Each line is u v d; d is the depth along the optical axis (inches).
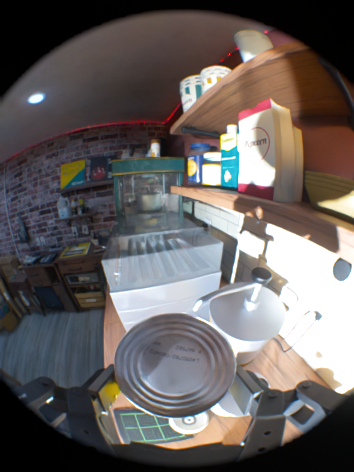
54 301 47.91
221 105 11.10
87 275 51.79
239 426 4.34
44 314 45.44
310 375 7.10
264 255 18.77
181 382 2.18
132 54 9.97
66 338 39.31
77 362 30.94
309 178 6.33
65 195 50.81
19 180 35.88
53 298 47.32
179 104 37.10
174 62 14.72
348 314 6.07
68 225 55.94
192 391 1.99
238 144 12.89
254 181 9.85
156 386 2.06
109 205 60.53
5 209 35.45
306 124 8.24
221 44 7.51
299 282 13.16
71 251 50.73
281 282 15.91
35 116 15.80
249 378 2.01
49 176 44.21
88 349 38.23
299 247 13.14
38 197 44.71
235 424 4.75
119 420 4.90
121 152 53.65
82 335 43.63
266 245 18.24
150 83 22.91
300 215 5.54
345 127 3.95
